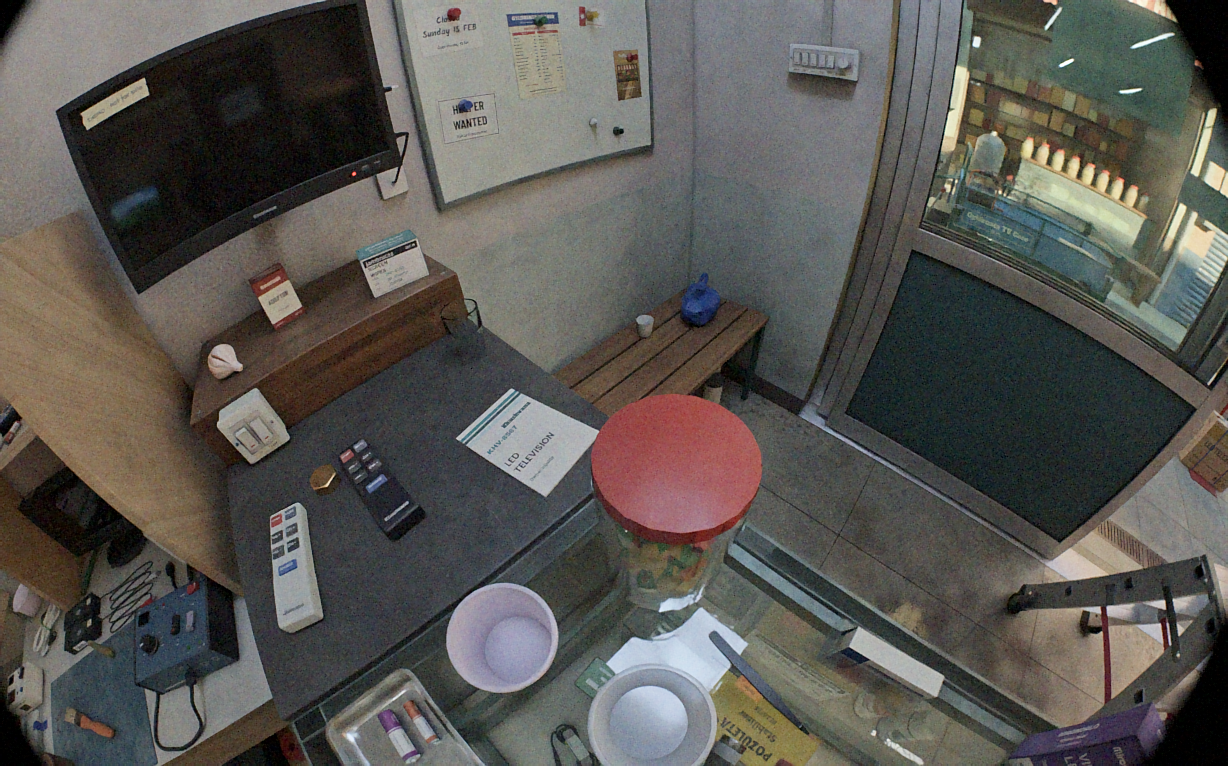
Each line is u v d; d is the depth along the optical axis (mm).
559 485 420
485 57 691
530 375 560
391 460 458
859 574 1062
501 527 384
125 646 290
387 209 737
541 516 392
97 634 278
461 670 228
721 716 453
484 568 350
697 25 1015
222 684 302
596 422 484
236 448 422
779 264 1332
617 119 1019
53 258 213
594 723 204
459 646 253
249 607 299
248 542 361
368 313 545
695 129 1274
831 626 285
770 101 1020
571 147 967
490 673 264
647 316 1393
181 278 486
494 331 1101
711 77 1107
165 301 475
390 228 762
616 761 189
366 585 333
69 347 227
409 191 752
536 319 1194
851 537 1167
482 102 745
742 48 970
